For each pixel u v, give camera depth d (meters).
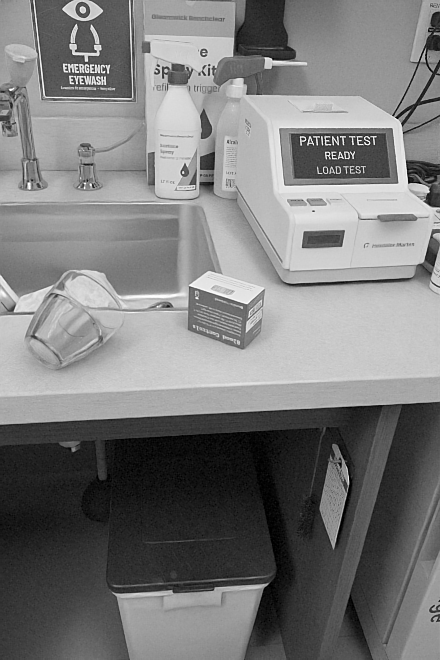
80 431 0.757
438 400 0.666
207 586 0.982
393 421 0.717
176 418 0.766
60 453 1.594
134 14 1.055
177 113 0.981
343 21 1.107
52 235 1.049
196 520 1.081
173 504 1.110
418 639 1.058
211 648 1.137
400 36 1.134
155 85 1.024
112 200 1.044
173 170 1.028
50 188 1.080
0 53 1.061
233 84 0.989
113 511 1.093
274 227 0.804
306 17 1.095
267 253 0.859
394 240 0.780
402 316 0.749
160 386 0.607
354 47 1.134
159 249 1.092
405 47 1.146
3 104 0.834
